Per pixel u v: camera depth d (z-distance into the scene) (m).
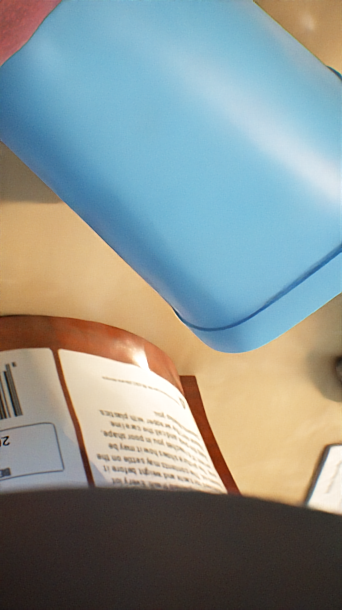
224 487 0.338
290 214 0.246
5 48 0.179
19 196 0.300
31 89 0.214
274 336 0.267
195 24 0.220
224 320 0.264
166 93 0.221
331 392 0.410
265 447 0.423
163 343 0.362
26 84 0.213
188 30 0.219
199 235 0.244
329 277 0.258
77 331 0.336
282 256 0.252
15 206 0.302
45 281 0.326
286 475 0.442
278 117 0.235
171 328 0.358
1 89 0.215
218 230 0.244
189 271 0.251
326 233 0.251
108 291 0.337
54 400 0.313
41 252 0.317
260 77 0.231
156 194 0.235
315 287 0.259
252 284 0.256
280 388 0.399
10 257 0.315
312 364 0.394
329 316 0.378
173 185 0.234
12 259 0.316
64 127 0.221
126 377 0.336
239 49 0.228
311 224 0.249
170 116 0.224
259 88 0.231
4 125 0.225
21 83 0.213
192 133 0.227
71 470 0.300
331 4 0.286
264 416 0.408
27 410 0.308
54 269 0.323
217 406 0.395
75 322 0.339
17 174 0.295
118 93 0.218
